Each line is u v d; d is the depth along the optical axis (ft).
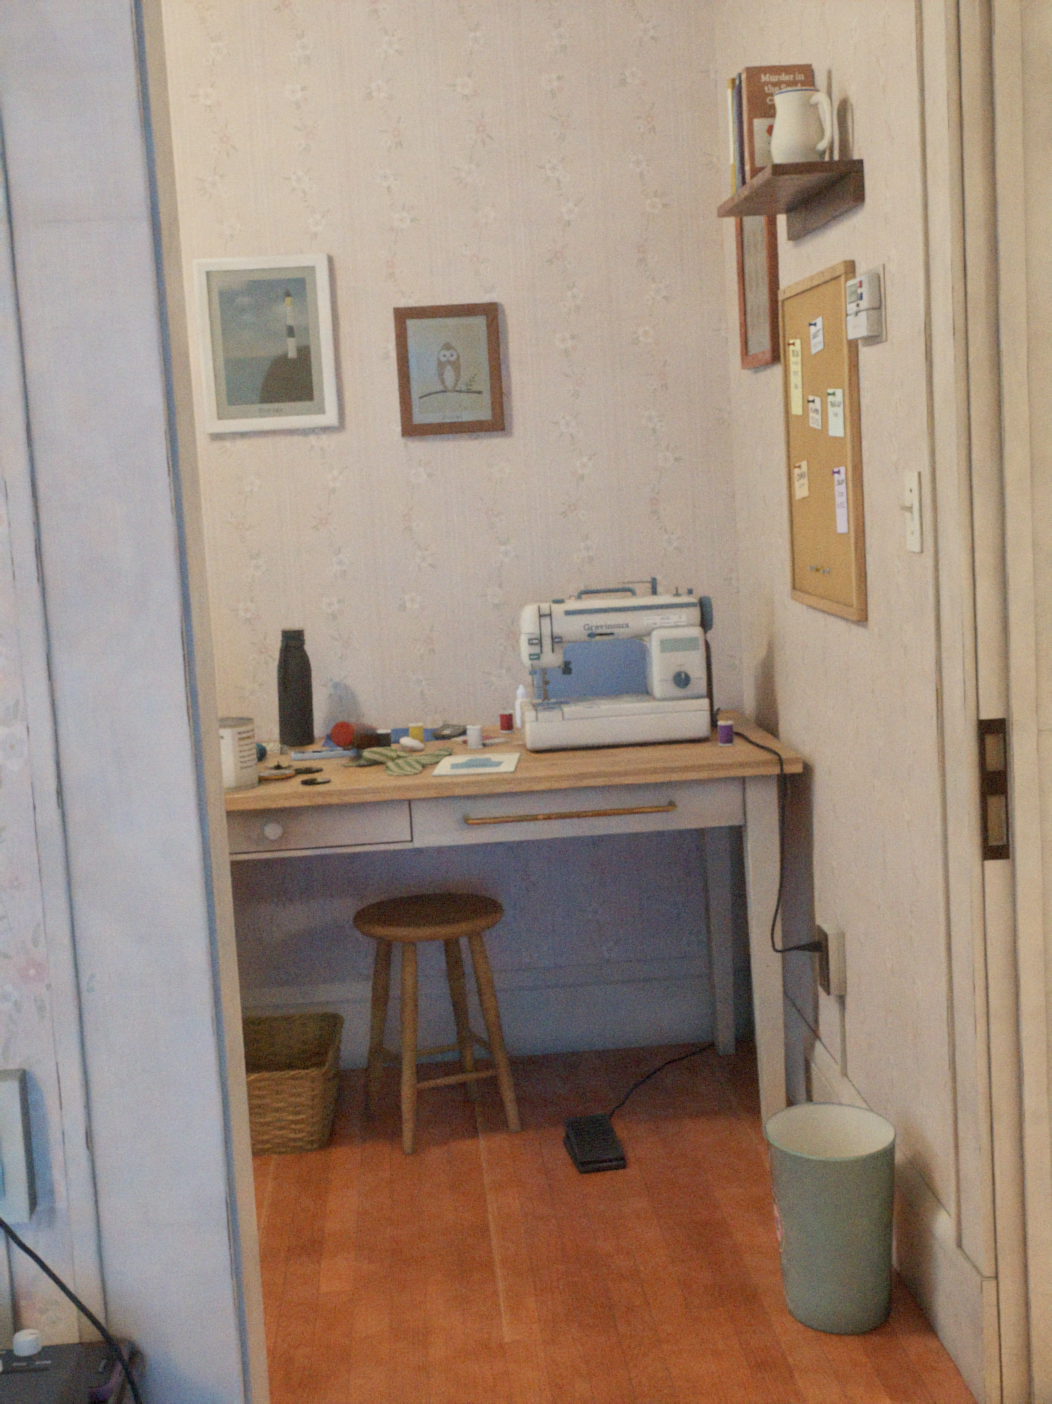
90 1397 4.717
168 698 4.902
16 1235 4.692
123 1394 4.841
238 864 13.967
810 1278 9.505
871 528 9.938
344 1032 14.090
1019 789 8.267
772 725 13.017
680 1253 10.553
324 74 13.374
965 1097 8.668
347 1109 13.235
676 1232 10.837
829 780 11.340
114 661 4.883
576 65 13.471
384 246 13.531
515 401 13.710
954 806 8.527
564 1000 14.165
